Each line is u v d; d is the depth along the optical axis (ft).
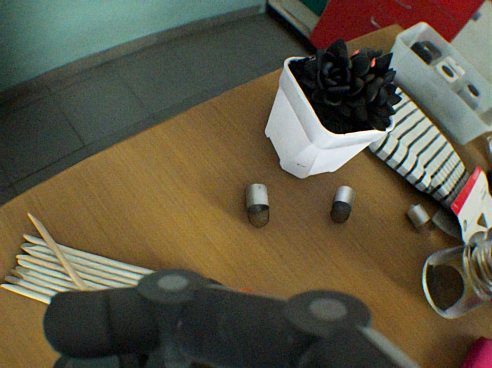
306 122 0.794
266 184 0.914
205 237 0.794
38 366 0.557
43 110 4.167
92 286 0.656
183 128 0.920
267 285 0.782
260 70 5.724
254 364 0.213
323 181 0.977
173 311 0.231
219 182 0.874
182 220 0.797
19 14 3.219
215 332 0.219
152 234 0.759
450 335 0.858
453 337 0.857
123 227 0.746
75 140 4.115
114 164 0.810
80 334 0.213
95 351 0.219
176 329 0.235
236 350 0.214
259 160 0.944
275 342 0.208
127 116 4.512
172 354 0.239
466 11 3.911
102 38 4.451
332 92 0.758
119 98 4.612
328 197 0.955
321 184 0.970
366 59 0.763
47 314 0.218
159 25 5.035
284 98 0.867
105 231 0.729
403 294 0.877
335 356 0.177
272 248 0.831
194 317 0.226
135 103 4.651
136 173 0.817
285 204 0.902
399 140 1.065
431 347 0.823
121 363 0.253
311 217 0.907
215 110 0.983
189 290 0.246
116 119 4.439
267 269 0.801
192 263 0.755
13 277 0.614
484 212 1.082
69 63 4.362
